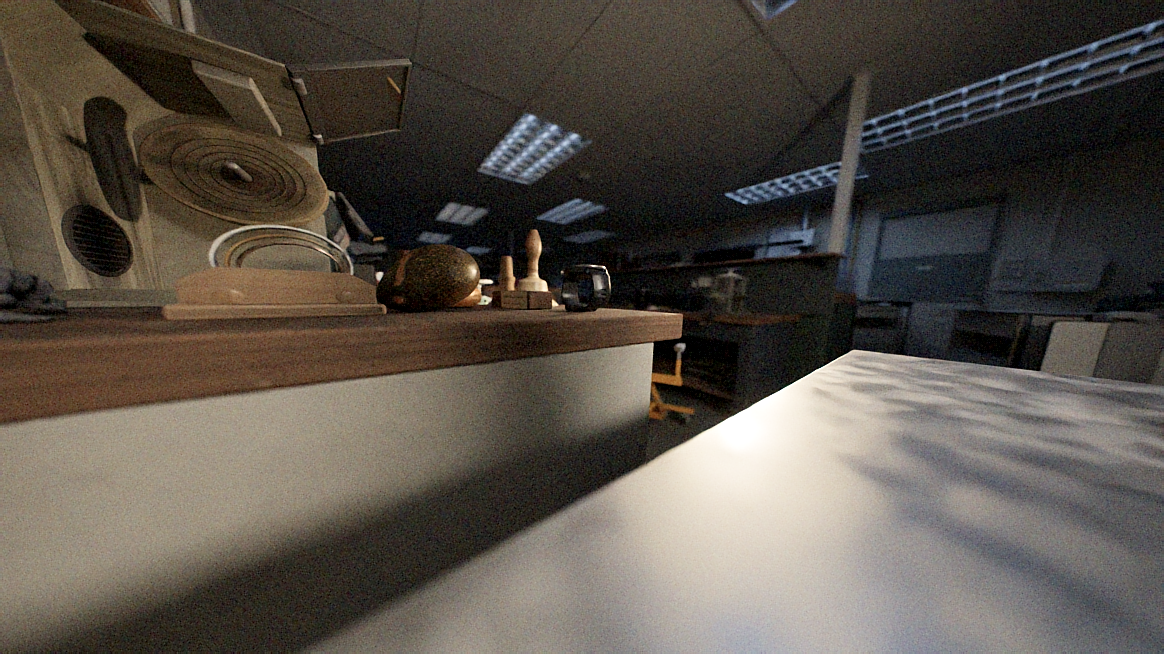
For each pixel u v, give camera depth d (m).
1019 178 2.463
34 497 0.102
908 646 0.056
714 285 1.659
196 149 0.326
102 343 0.106
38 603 0.106
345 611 0.165
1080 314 1.055
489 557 0.074
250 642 0.142
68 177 0.270
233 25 1.215
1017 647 0.056
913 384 0.234
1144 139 2.059
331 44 1.391
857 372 0.269
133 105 0.329
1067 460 0.124
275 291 0.187
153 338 0.113
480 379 0.192
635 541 0.079
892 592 0.067
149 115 0.350
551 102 1.781
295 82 0.307
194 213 0.386
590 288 7.254
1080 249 2.276
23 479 0.100
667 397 1.999
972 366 0.303
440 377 0.177
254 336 0.128
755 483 0.105
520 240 6.354
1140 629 0.060
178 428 0.119
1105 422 0.165
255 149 0.352
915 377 0.255
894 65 1.455
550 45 1.374
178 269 0.385
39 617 0.106
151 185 0.364
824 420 0.161
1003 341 1.430
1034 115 1.824
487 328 0.190
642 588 0.067
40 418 0.102
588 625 0.059
